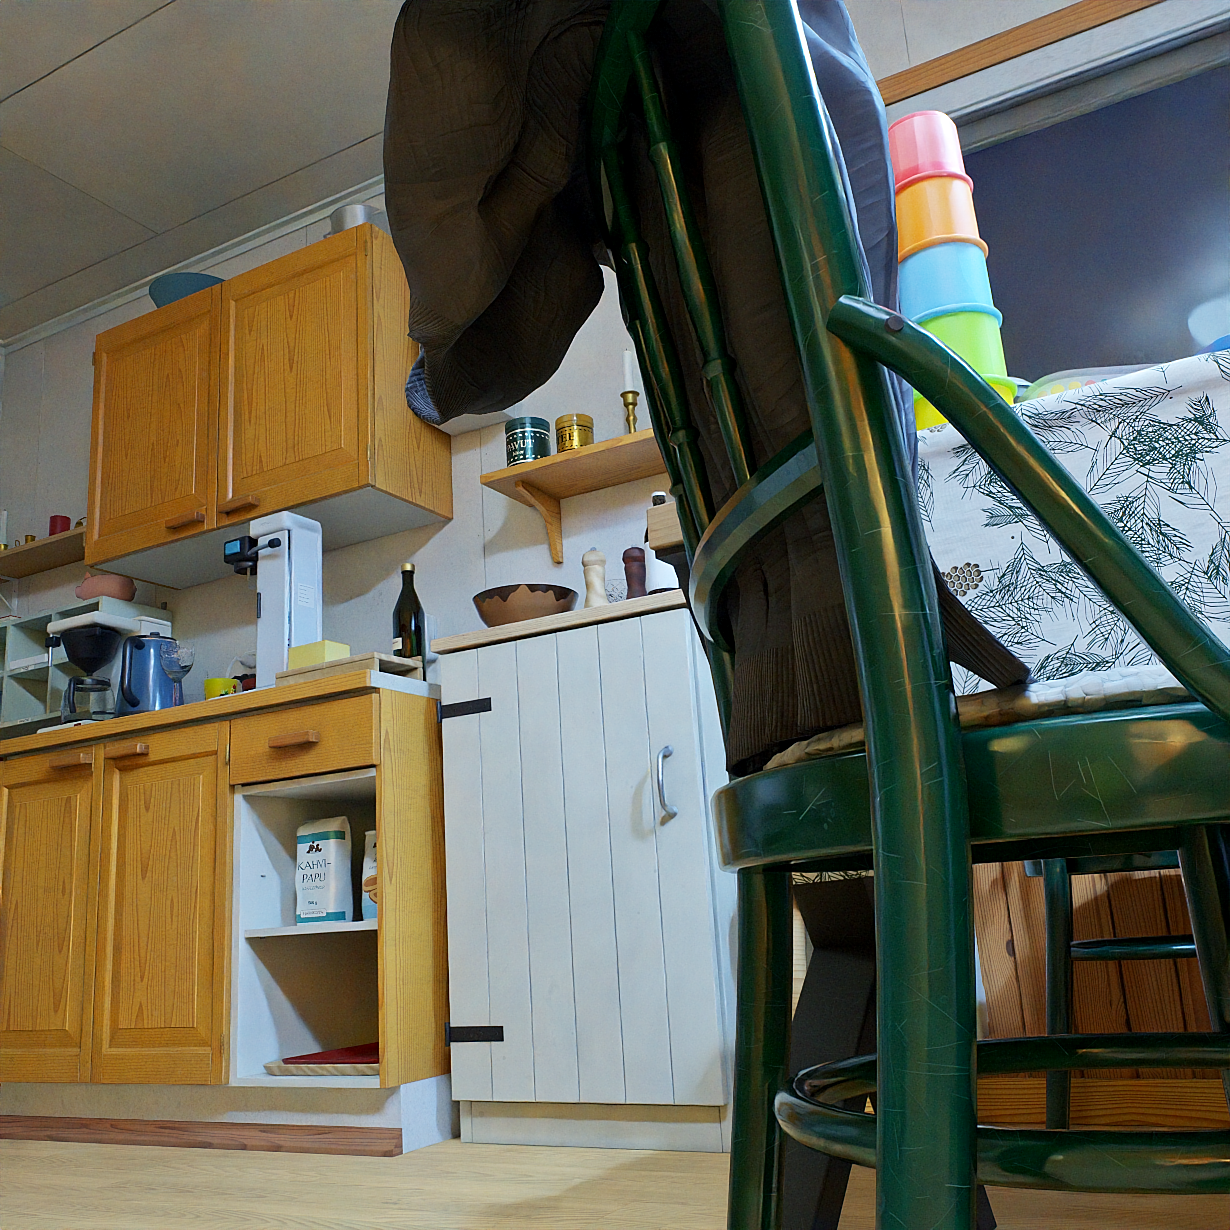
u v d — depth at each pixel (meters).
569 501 2.854
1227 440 0.814
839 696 0.529
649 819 2.161
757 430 0.569
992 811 0.441
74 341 3.959
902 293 1.077
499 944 2.267
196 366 3.130
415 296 0.640
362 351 2.840
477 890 2.314
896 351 0.434
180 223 3.514
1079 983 2.104
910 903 0.413
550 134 0.684
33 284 3.785
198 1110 2.448
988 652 0.452
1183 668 0.401
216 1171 2.137
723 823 0.581
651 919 2.122
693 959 2.069
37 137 3.104
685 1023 2.054
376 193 3.368
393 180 0.636
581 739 2.262
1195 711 0.420
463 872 2.338
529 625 2.356
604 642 2.278
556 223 0.750
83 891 2.657
